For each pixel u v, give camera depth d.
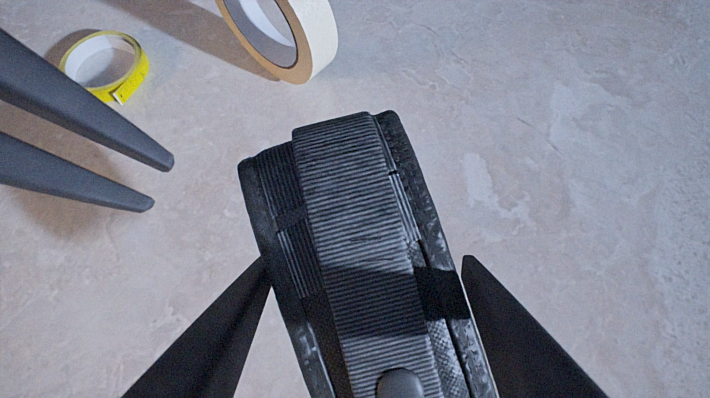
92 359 0.261
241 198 0.309
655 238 0.288
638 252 0.284
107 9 0.402
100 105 0.111
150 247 0.293
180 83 0.359
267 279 0.150
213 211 0.305
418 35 0.378
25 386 0.255
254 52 0.356
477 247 0.288
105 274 0.285
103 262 0.289
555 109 0.338
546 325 0.264
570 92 0.345
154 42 0.381
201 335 0.110
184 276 0.283
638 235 0.289
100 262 0.289
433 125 0.334
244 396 0.250
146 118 0.343
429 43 0.373
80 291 0.280
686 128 0.327
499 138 0.327
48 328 0.270
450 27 0.381
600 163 0.315
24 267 0.289
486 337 0.126
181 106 0.348
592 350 0.257
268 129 0.336
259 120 0.340
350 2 0.399
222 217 0.302
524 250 0.286
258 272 0.144
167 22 0.392
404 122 0.336
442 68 0.360
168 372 0.096
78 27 0.392
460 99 0.345
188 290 0.279
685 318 0.264
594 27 0.377
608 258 0.282
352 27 0.384
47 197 0.313
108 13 0.400
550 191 0.306
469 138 0.328
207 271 0.285
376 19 0.388
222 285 0.280
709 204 0.298
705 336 0.259
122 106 0.349
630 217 0.295
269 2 0.401
